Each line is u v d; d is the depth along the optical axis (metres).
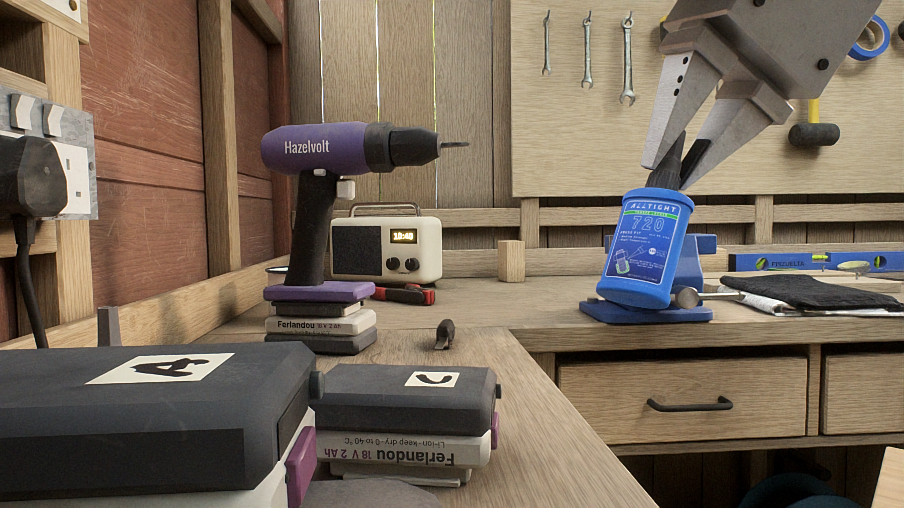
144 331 0.583
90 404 0.133
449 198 1.442
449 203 1.443
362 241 1.224
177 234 0.805
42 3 0.454
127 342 0.548
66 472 0.128
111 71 0.634
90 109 0.591
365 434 0.323
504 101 1.437
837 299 0.830
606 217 1.432
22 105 0.365
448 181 1.439
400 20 1.405
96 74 0.604
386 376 0.357
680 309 0.818
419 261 1.167
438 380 0.346
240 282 0.910
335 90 1.405
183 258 0.824
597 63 1.388
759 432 0.848
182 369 0.162
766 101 0.310
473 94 1.429
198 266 0.881
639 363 0.828
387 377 0.355
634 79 1.398
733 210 1.455
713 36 0.292
